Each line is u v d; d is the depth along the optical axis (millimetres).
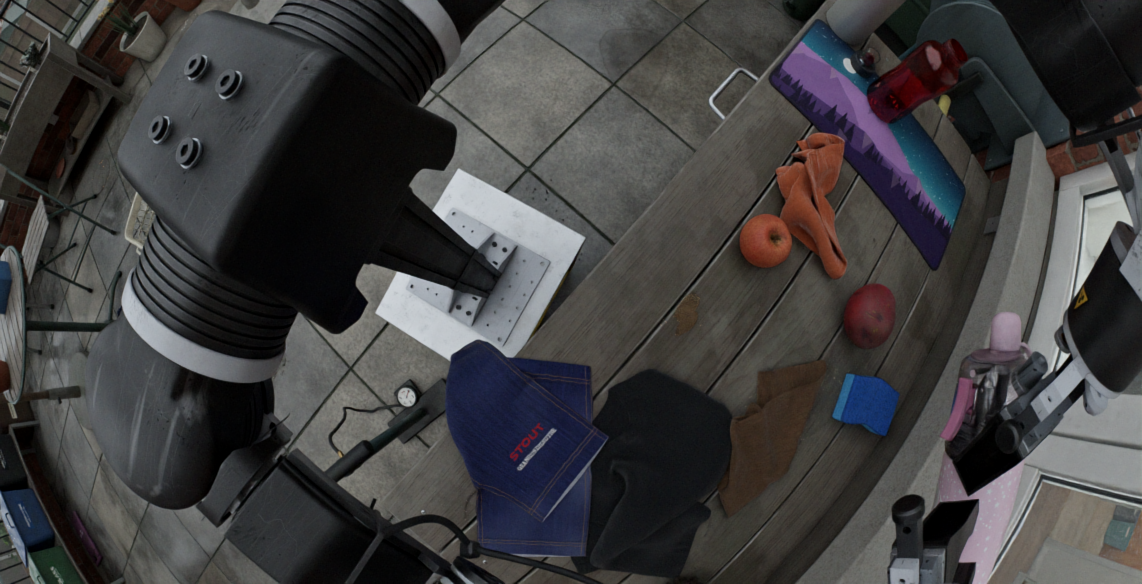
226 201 117
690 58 1426
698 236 499
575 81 1415
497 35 1434
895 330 488
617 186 1383
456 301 862
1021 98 397
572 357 487
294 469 185
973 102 515
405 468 1306
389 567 199
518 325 876
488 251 872
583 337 489
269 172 123
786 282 494
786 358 486
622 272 495
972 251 496
